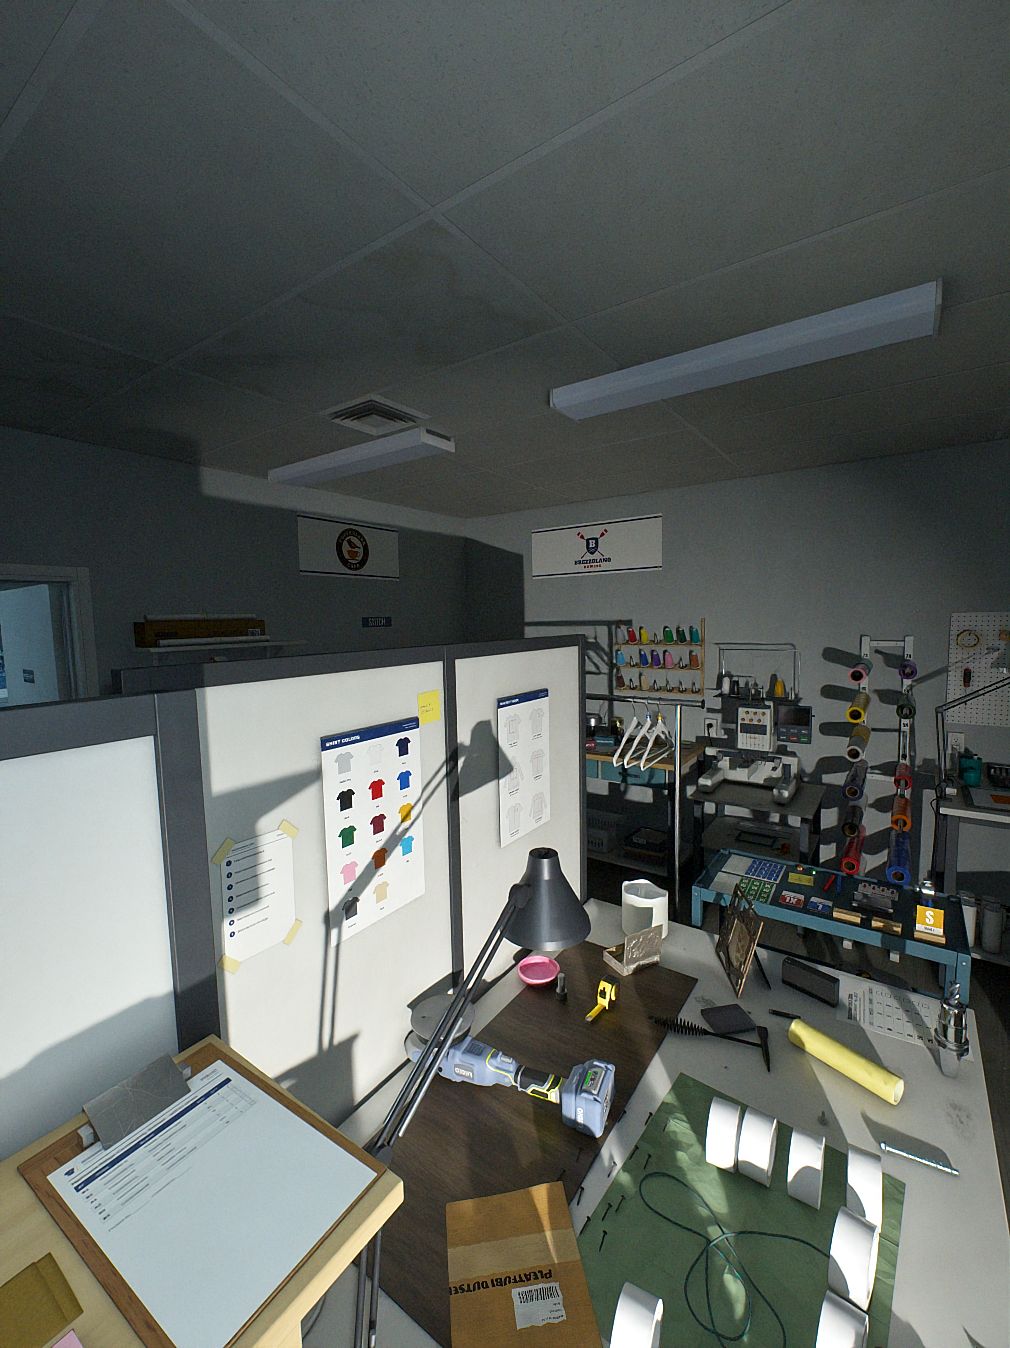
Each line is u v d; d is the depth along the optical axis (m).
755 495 3.730
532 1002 1.568
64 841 0.497
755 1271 0.918
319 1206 0.416
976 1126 1.168
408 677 1.341
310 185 1.164
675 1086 1.282
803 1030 1.375
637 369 2.030
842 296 1.616
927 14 0.852
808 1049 1.355
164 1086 0.515
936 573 3.225
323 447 2.926
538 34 0.871
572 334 1.804
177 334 1.752
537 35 0.872
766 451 3.165
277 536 3.614
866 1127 1.171
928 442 3.055
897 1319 0.852
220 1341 0.339
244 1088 0.523
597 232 1.325
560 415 2.531
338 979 1.205
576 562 4.519
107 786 0.523
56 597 2.808
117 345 1.812
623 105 0.993
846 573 3.476
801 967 1.591
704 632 3.983
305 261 1.409
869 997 1.563
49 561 2.662
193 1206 0.418
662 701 2.141
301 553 3.758
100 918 0.522
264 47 0.881
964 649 3.167
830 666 3.569
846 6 0.839
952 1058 1.278
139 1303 0.359
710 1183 1.062
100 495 2.819
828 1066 1.330
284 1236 0.396
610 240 1.354
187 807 0.573
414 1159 1.119
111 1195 0.427
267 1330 0.347
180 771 0.566
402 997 1.365
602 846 4.110
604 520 4.353
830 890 1.921
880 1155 1.110
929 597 3.253
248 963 1.036
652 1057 1.364
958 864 3.284
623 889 1.911
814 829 3.594
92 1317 0.355
